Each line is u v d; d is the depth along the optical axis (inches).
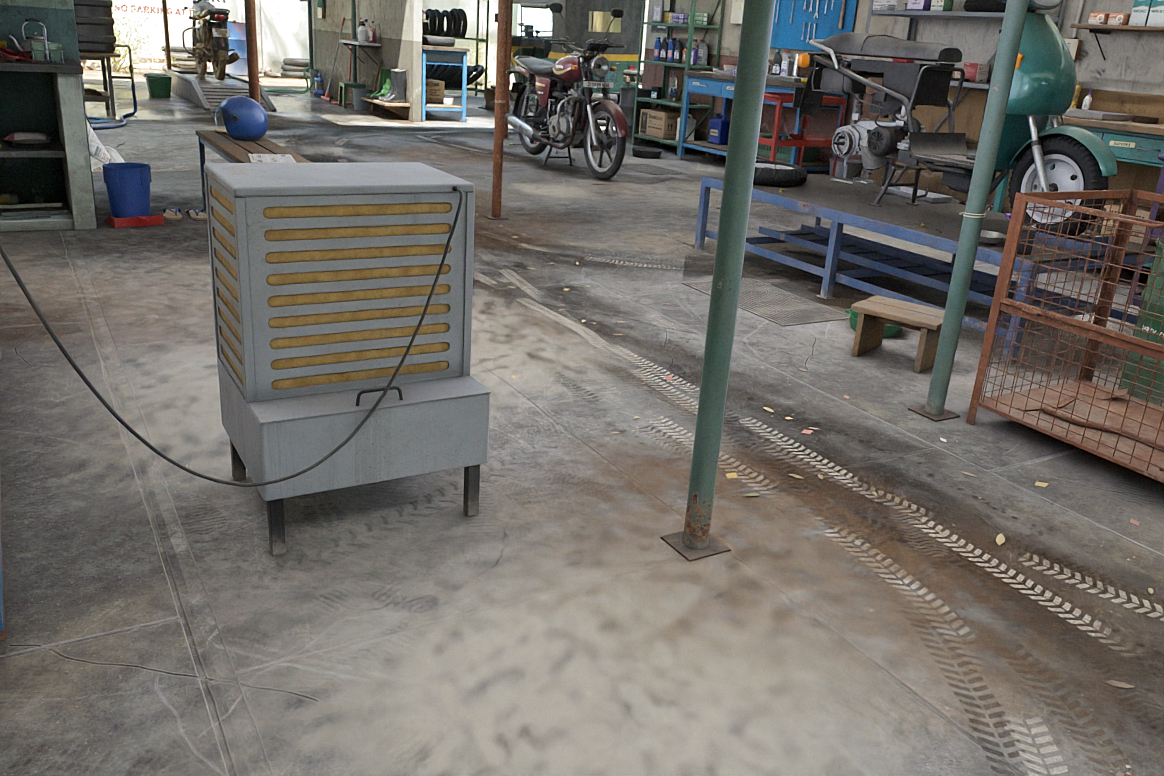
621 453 107.72
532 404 120.27
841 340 155.68
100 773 58.07
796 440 114.73
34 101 199.62
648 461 106.18
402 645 71.96
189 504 90.06
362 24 469.00
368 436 82.72
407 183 82.62
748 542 90.43
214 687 66.19
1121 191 123.79
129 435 103.48
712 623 77.43
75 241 184.20
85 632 70.86
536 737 63.58
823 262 211.90
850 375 139.15
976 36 258.23
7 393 112.00
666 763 62.12
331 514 90.09
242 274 77.52
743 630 76.80
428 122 446.79
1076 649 77.44
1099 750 66.14
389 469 84.82
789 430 117.57
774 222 255.84
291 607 75.59
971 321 155.46
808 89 201.12
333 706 65.09
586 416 117.41
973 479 107.52
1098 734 67.72
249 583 78.35
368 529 87.91
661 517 93.97
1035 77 152.52
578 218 242.02
